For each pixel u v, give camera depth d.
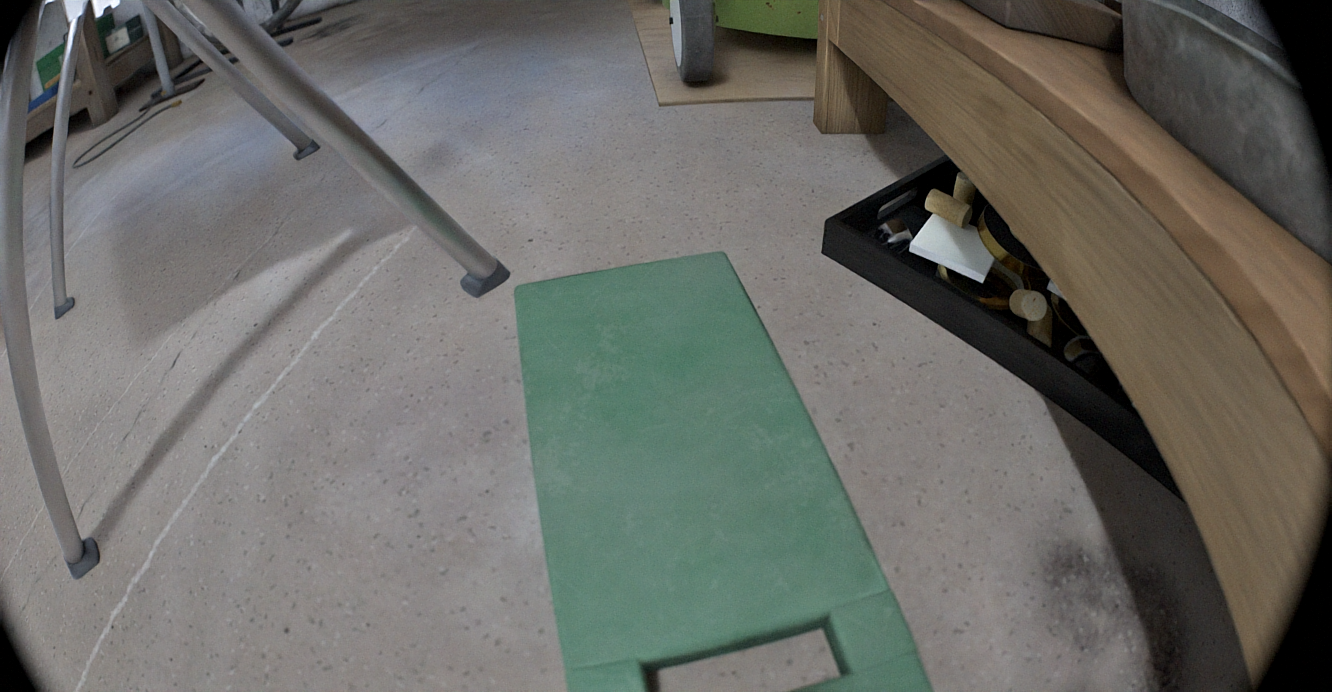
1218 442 0.191
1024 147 0.342
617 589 0.332
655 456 0.398
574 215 0.653
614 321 0.492
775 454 0.393
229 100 1.201
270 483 0.418
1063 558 0.337
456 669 0.320
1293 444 0.139
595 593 0.331
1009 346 0.452
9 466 0.414
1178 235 0.214
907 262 0.509
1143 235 0.241
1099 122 0.266
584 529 0.362
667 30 1.128
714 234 0.614
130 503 0.396
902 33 0.484
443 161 0.774
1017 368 0.453
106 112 1.438
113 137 1.264
